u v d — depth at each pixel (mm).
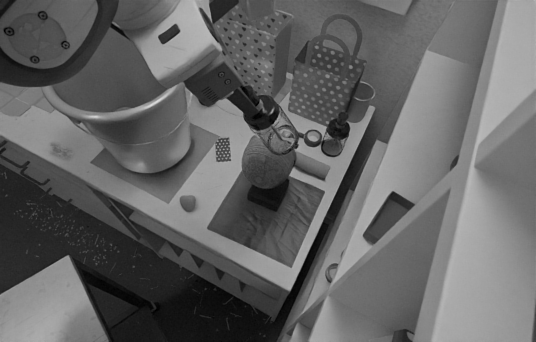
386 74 885
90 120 574
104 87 784
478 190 149
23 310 719
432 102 664
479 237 137
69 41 230
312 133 908
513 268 131
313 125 938
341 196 1490
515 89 185
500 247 136
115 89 810
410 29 762
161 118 659
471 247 135
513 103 180
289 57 997
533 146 132
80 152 848
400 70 856
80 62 248
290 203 804
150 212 773
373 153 1022
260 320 1491
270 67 861
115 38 723
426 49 760
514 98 182
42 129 878
